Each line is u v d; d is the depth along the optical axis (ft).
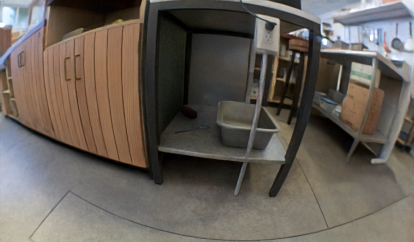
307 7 12.999
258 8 1.225
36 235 0.789
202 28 3.050
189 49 3.294
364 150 3.176
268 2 1.171
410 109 2.438
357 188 1.830
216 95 3.940
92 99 1.929
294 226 1.526
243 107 2.947
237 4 1.247
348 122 3.000
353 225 1.131
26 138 2.674
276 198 2.086
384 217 0.881
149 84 1.725
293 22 1.203
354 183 1.990
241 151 2.082
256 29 1.326
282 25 1.735
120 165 2.638
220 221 1.760
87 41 1.597
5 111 3.173
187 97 3.737
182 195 2.176
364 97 2.317
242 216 1.825
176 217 1.792
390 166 2.050
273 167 2.840
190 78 3.871
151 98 1.787
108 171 2.429
